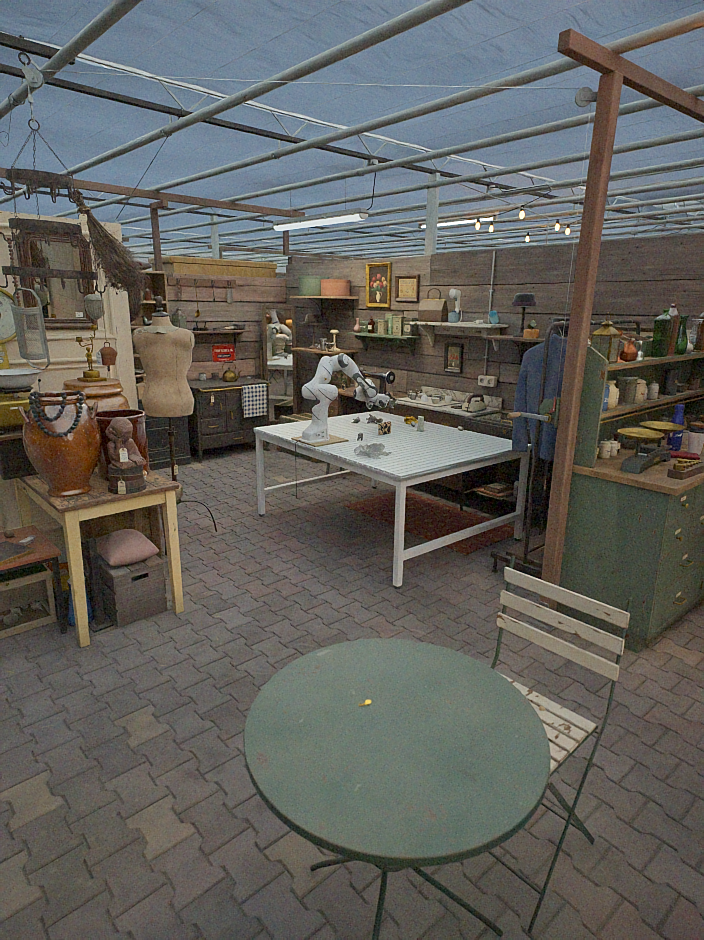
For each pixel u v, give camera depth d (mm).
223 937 1644
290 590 3538
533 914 1666
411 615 3274
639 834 1975
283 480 5697
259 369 7139
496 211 6696
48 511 2997
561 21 2852
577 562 3111
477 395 4931
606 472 2898
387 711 1431
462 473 4815
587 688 2689
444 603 3413
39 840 1927
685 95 2936
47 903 1742
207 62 3363
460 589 3586
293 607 3345
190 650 2929
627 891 1790
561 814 2038
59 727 2413
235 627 3141
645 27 2934
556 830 1977
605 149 2569
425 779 1234
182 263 6386
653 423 3162
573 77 3531
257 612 3288
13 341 3419
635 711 2549
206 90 3787
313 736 1347
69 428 2739
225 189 7157
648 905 1753
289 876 1810
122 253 2890
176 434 6067
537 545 3867
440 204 6253
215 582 3627
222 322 6691
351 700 1468
